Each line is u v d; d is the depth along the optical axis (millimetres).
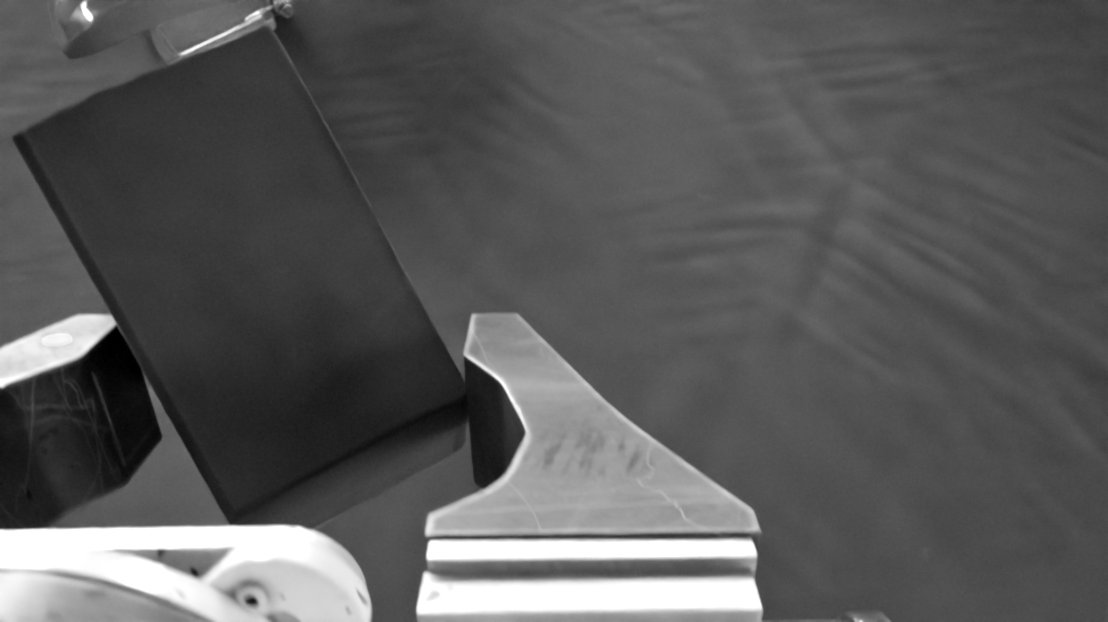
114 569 81
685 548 111
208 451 160
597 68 358
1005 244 320
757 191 333
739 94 350
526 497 119
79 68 368
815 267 319
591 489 120
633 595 106
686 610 104
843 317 311
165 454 301
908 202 328
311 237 163
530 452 129
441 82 358
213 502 294
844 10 365
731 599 106
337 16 374
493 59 362
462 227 331
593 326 313
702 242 325
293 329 162
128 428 171
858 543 281
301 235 162
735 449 294
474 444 166
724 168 337
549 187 337
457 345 313
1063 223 323
